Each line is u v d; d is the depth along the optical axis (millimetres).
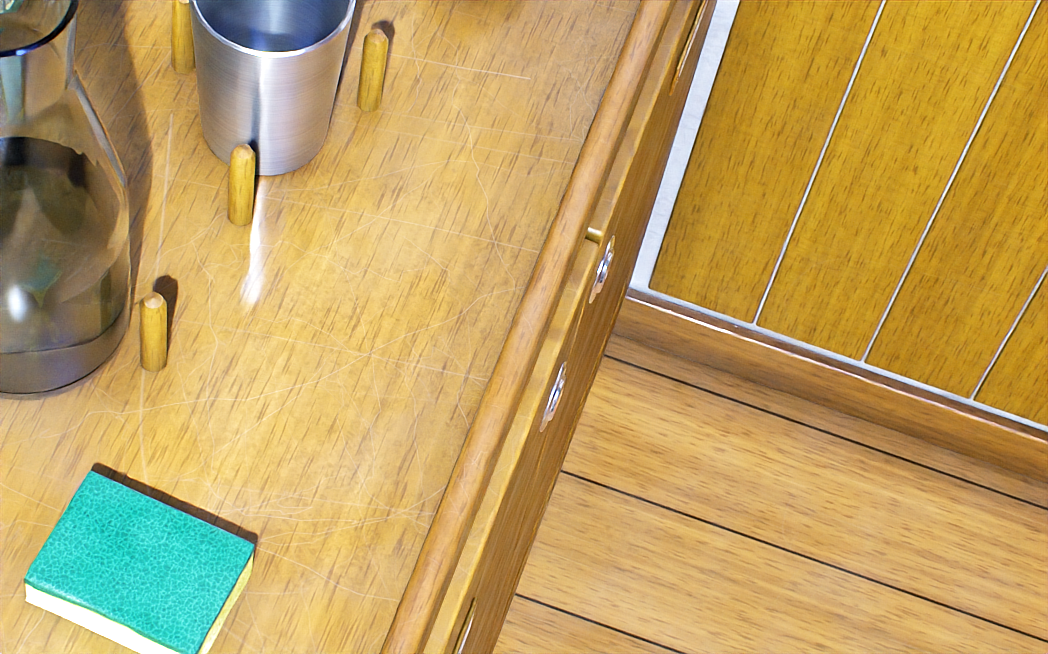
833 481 1985
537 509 1654
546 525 1933
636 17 1198
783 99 1725
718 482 1972
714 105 1756
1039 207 1733
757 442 1996
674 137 1776
